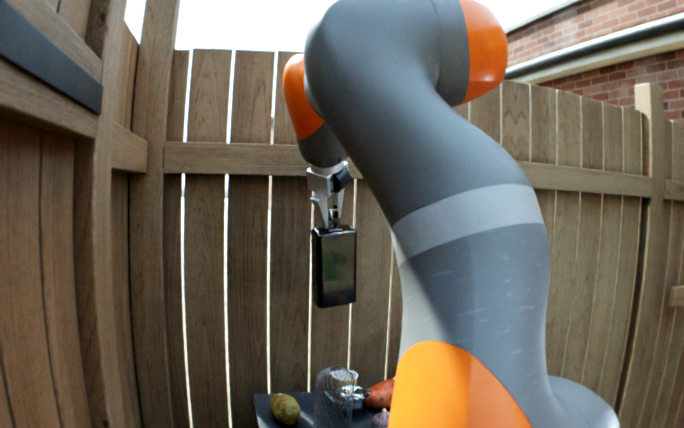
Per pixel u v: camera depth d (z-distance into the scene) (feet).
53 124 0.995
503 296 1.090
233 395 3.746
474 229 1.162
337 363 3.948
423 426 1.022
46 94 0.914
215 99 3.522
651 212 4.609
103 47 1.413
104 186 1.585
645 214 4.683
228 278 3.664
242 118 3.588
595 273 4.601
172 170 3.352
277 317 3.787
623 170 4.616
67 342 1.305
